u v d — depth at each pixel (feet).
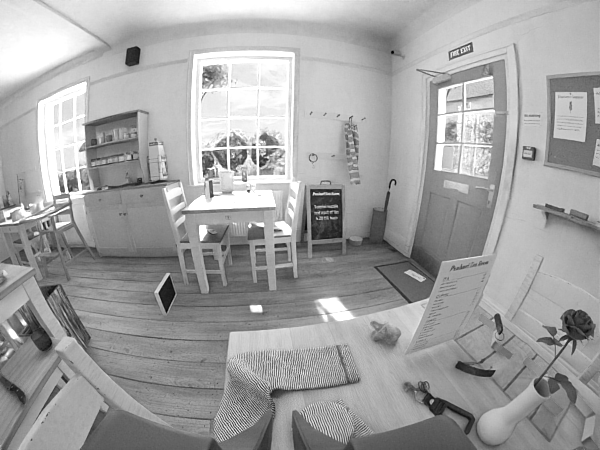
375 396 0.818
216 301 4.861
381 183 8.728
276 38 5.935
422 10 3.850
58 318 1.925
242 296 5.163
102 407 1.493
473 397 0.664
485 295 3.905
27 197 4.923
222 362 3.168
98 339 2.797
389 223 8.748
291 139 7.608
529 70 2.046
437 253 5.872
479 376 0.771
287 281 5.958
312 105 7.121
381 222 8.348
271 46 5.959
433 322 0.951
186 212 4.268
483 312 1.293
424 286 5.514
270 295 5.285
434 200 5.969
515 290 3.075
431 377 0.868
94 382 0.460
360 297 5.246
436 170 5.758
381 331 1.161
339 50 6.486
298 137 7.446
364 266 6.846
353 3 4.256
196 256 4.709
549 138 2.086
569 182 1.840
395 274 6.253
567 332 0.282
